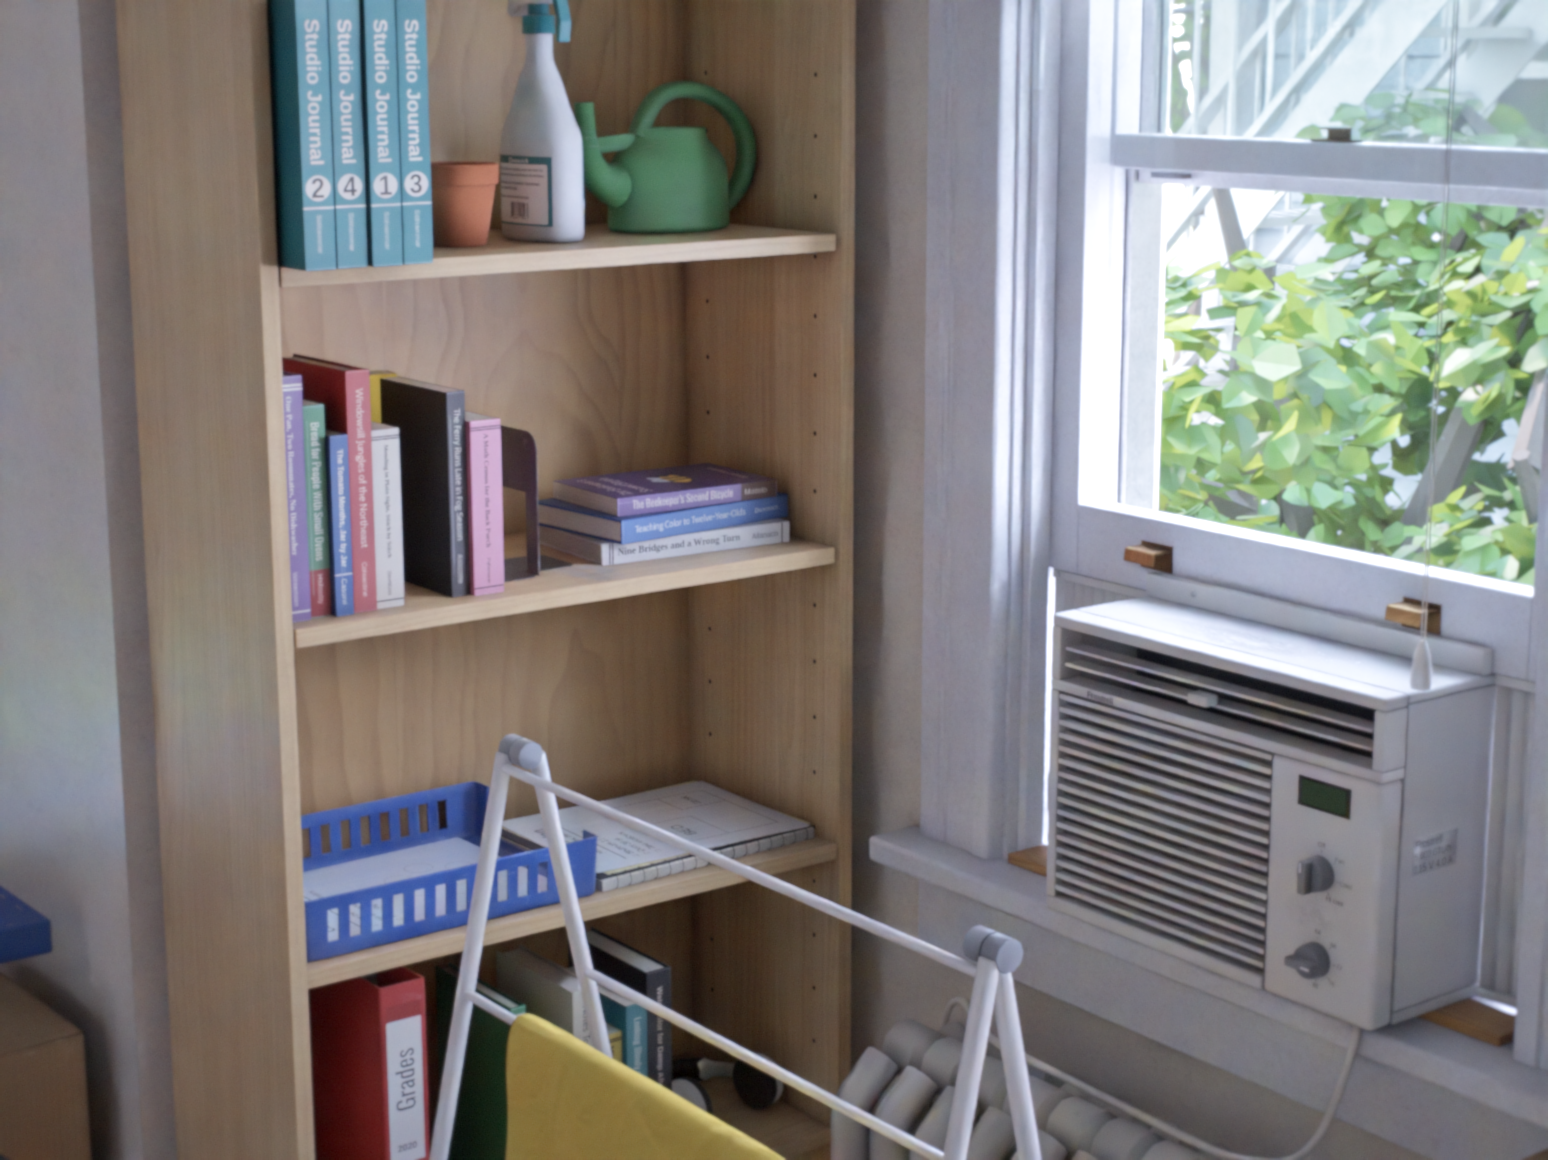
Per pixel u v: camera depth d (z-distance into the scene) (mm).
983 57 2558
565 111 2564
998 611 2655
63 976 2863
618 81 2831
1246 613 2433
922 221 2694
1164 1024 2525
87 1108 2730
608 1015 2749
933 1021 2850
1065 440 2626
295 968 2436
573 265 2500
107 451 2579
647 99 2697
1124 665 2526
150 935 2697
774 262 2790
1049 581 2686
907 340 2738
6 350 2760
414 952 2519
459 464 2496
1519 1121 2186
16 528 2804
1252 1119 2468
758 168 2792
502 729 2879
